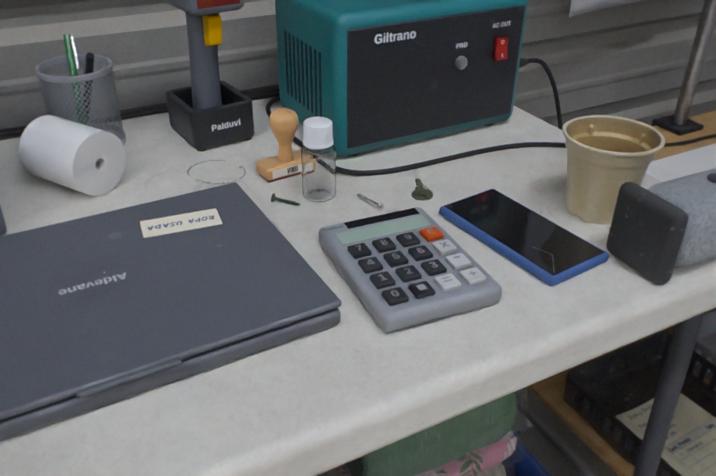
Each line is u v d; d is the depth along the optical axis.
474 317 0.571
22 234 0.623
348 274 0.596
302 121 0.868
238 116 0.835
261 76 1.008
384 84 0.781
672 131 1.238
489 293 0.571
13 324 0.517
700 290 0.619
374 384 0.504
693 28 1.432
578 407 1.236
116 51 0.896
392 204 0.729
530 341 0.547
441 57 0.801
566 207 0.723
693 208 0.592
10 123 0.877
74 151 0.694
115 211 0.659
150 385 0.490
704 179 0.626
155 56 0.923
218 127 0.825
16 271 0.574
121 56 0.902
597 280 0.617
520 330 0.557
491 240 0.654
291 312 0.532
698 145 1.197
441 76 0.814
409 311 0.546
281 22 0.850
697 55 1.182
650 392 1.289
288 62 0.861
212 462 0.444
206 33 0.777
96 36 0.877
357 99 0.773
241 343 0.516
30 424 0.457
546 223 0.678
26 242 0.612
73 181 0.704
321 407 0.485
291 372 0.514
